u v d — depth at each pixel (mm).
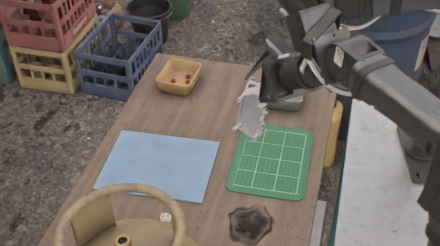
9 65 3139
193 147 1399
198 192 1288
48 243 1187
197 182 1311
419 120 736
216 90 1576
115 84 2996
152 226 951
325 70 888
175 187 1299
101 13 3538
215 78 1618
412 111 745
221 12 3767
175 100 1543
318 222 2372
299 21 898
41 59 3264
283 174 1331
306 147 1400
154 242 914
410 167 1295
